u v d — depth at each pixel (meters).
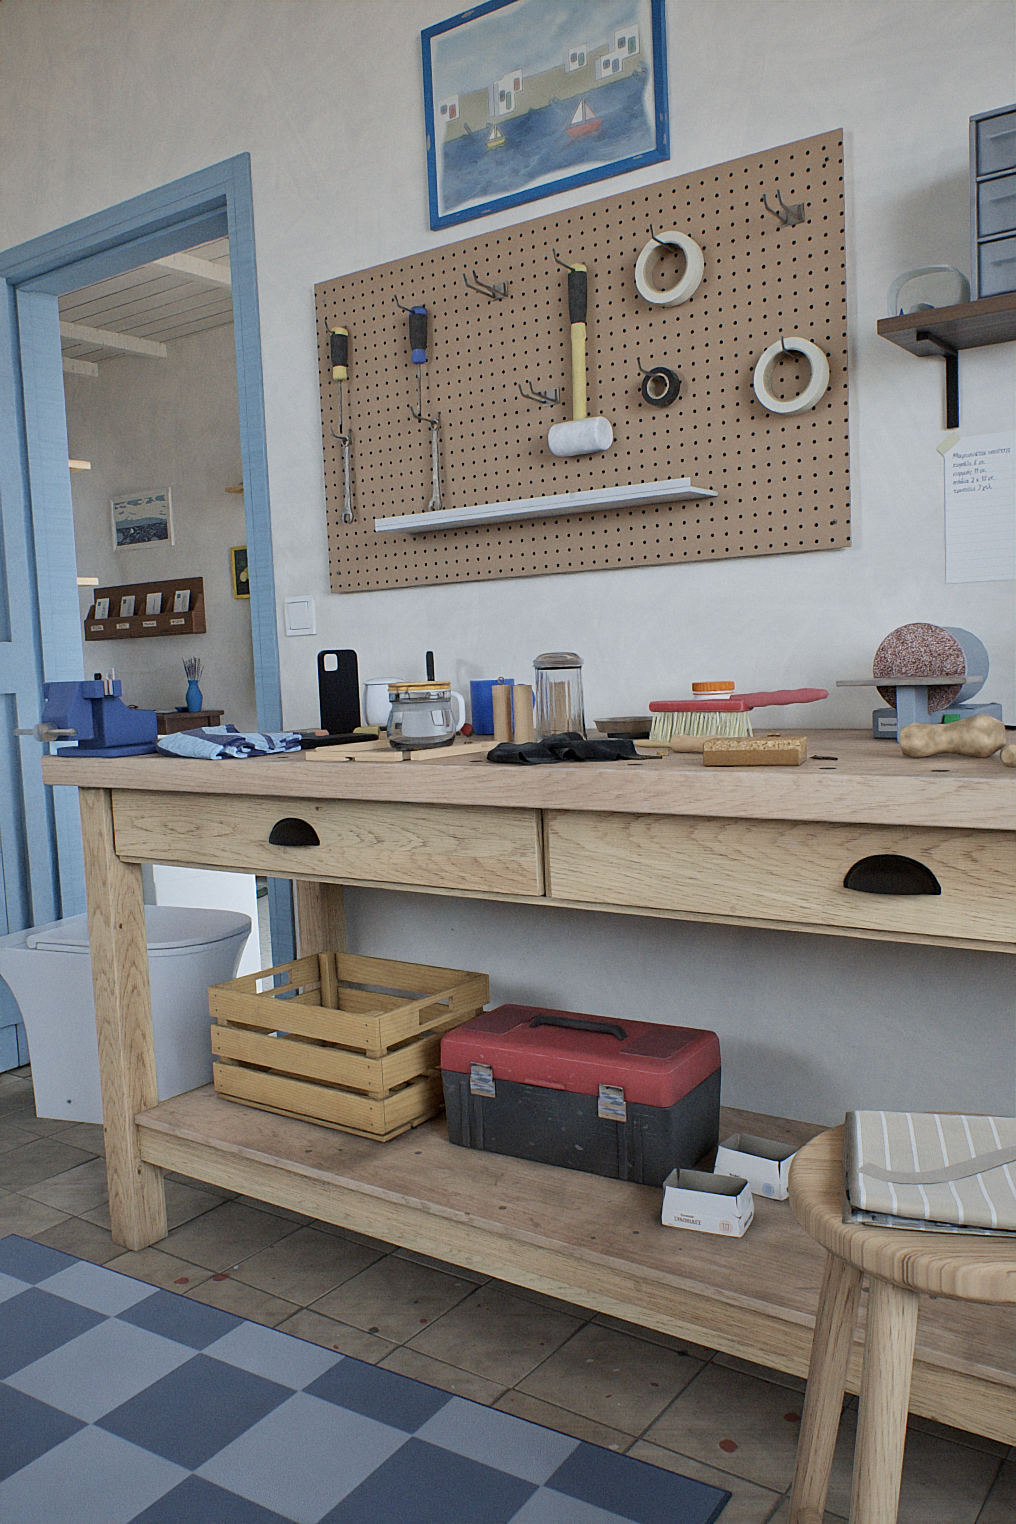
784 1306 1.417
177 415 6.255
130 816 2.040
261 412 2.589
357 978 2.345
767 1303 1.428
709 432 1.977
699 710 1.747
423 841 1.665
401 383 2.341
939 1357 1.310
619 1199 1.714
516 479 2.207
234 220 2.580
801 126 1.864
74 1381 1.738
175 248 2.912
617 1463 1.514
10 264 3.058
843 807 1.253
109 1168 2.156
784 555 1.947
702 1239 1.587
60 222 2.943
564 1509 1.435
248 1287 1.997
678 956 2.132
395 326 2.336
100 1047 2.136
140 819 2.025
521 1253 1.650
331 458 2.466
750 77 1.903
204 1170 2.035
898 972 1.903
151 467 6.413
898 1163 0.949
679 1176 1.682
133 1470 1.537
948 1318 1.376
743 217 1.907
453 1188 1.773
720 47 1.927
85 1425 1.634
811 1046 2.001
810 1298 1.432
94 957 2.120
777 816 1.297
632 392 2.052
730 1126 1.959
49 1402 1.689
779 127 1.884
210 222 2.717
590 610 2.170
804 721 1.955
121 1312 1.922
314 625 2.564
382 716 2.307
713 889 1.412
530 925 2.315
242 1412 1.650
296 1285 1.998
